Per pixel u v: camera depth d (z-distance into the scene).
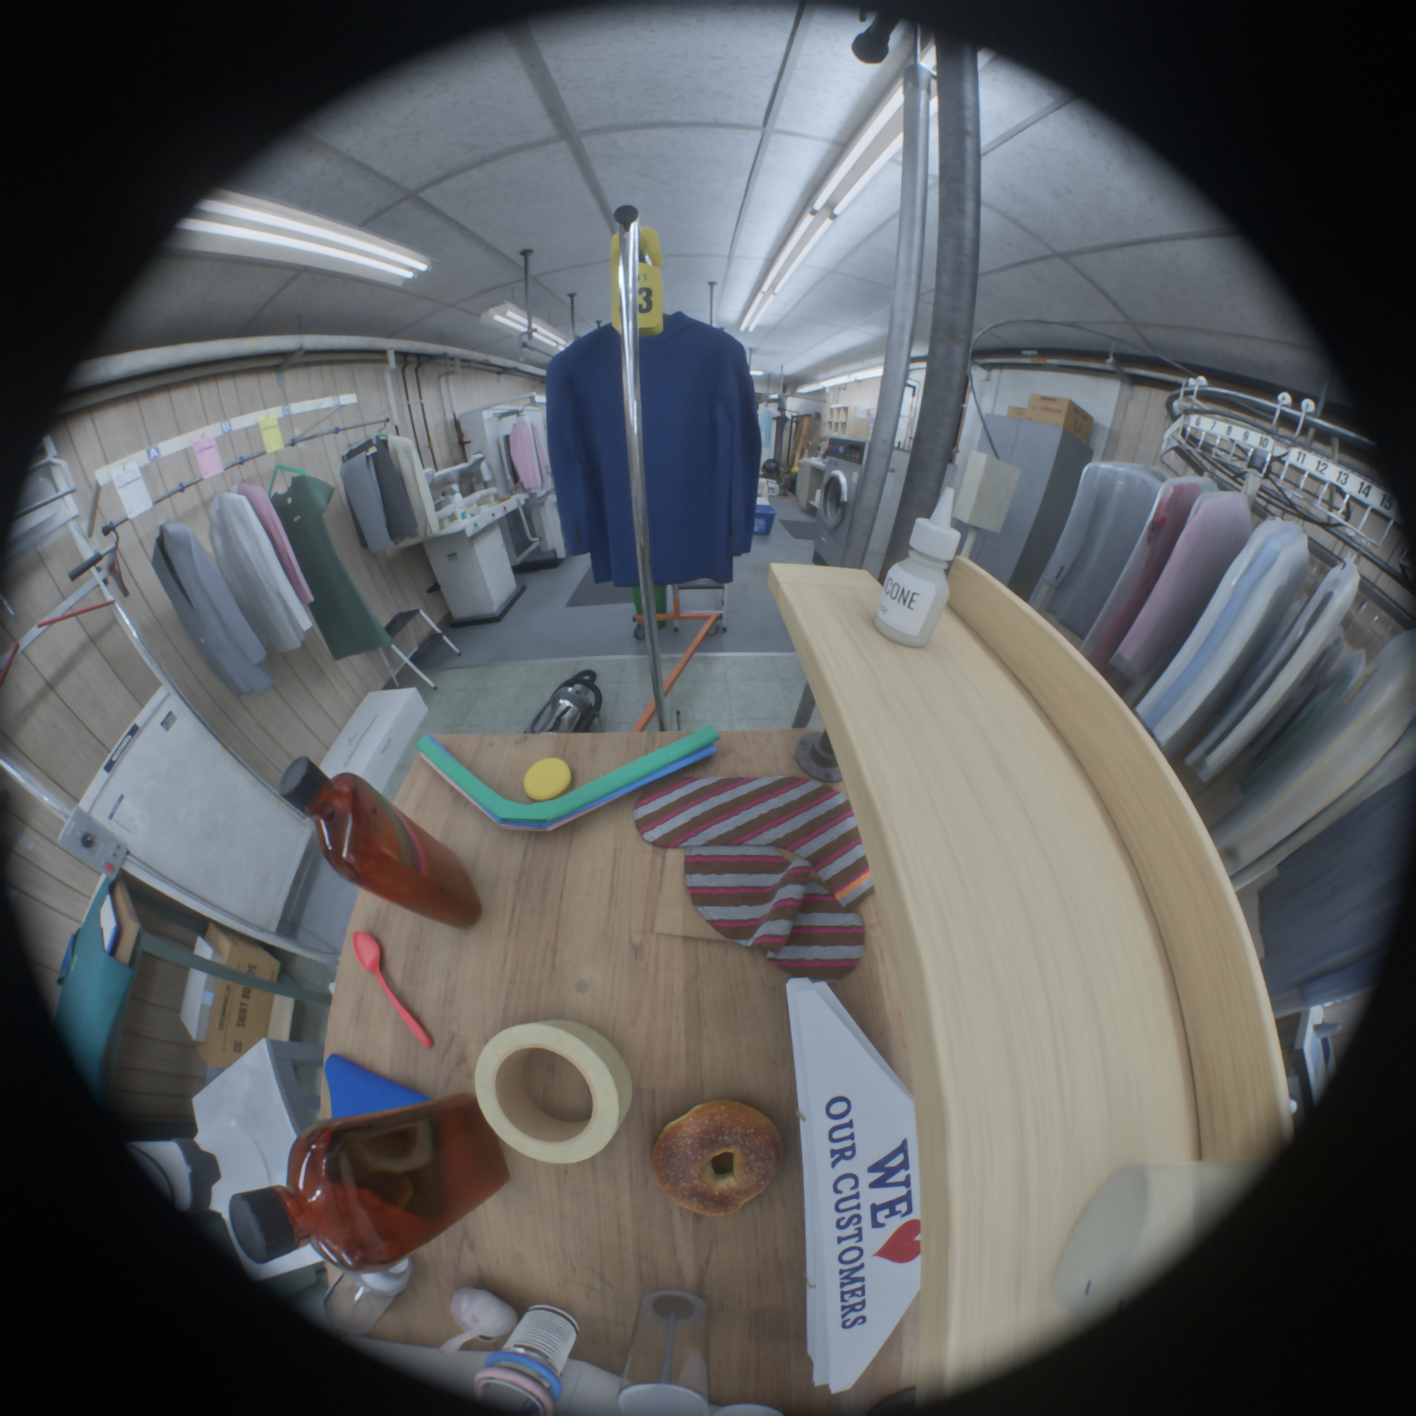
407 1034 0.154
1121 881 0.064
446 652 2.109
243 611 0.575
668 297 1.402
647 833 0.322
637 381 0.395
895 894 0.083
